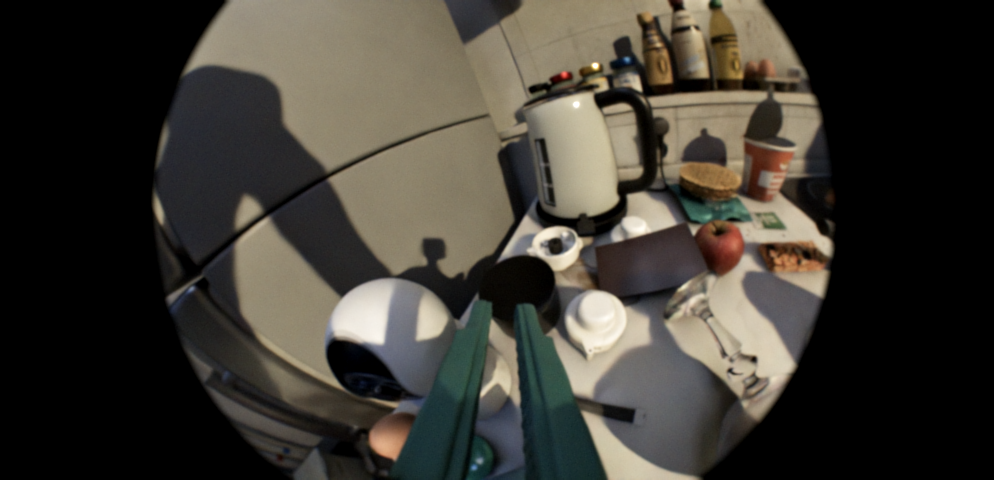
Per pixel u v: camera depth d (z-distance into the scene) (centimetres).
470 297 31.4
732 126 15.7
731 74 12.0
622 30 24.0
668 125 22.4
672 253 13.3
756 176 11.2
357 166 16.7
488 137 38.6
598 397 8.5
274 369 6.0
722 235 9.3
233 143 5.6
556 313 15.5
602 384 9.3
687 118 21.2
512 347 15.5
